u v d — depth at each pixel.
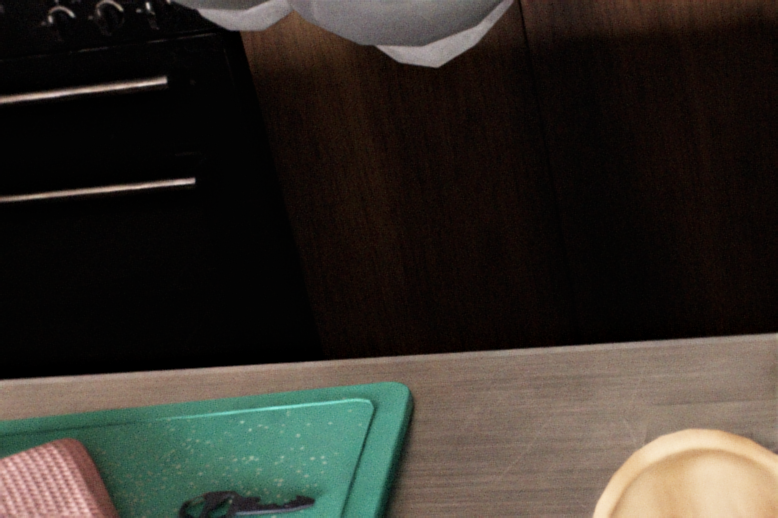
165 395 1.027
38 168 2.561
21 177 2.576
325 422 0.935
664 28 2.248
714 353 0.936
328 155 2.463
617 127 2.333
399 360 1.005
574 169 2.379
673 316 2.454
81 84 2.471
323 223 2.521
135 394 1.036
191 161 2.490
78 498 0.890
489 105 2.363
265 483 0.888
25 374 2.762
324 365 1.020
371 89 2.395
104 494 0.893
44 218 2.603
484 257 2.483
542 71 2.319
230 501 0.879
